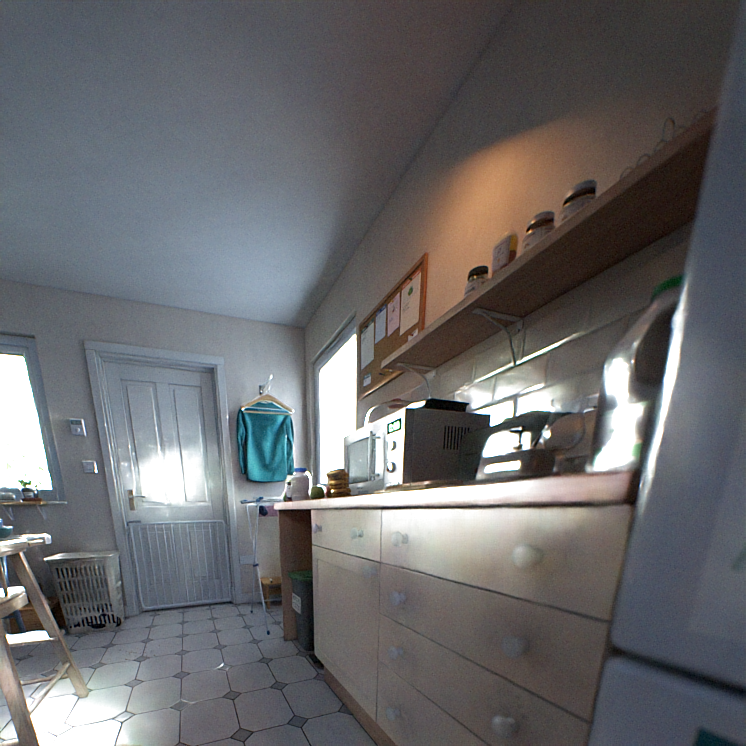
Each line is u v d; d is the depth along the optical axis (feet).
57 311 7.563
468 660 2.348
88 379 8.013
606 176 2.851
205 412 9.250
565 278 3.006
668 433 1.061
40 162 4.804
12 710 3.613
